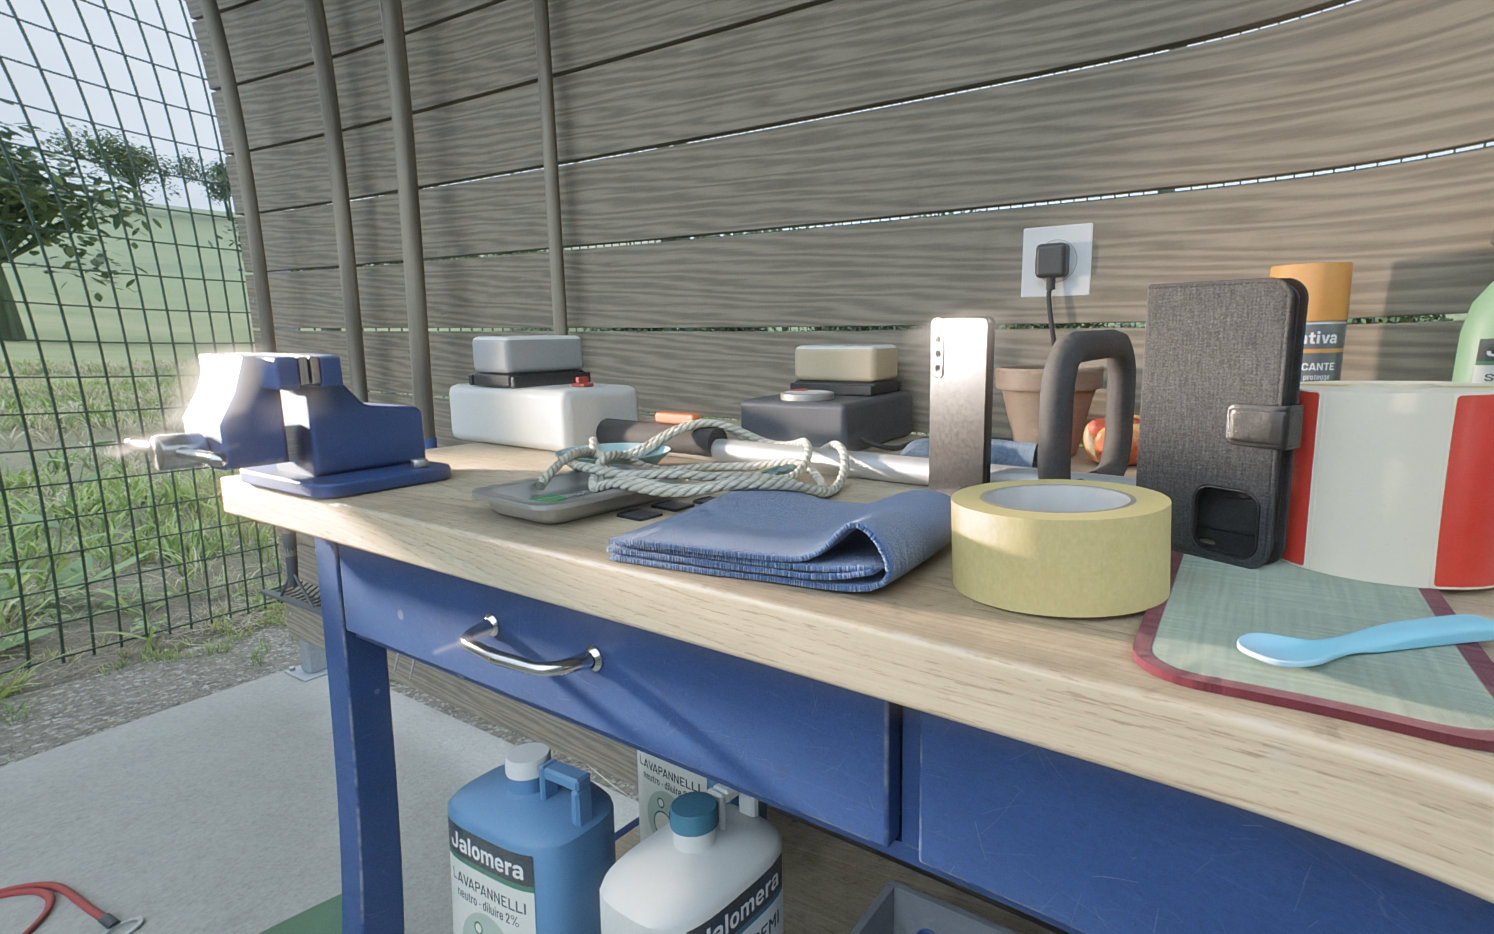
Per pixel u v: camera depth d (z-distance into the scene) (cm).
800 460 80.0
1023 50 97.6
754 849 81.7
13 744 216.1
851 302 115.6
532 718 174.7
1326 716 31.5
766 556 47.1
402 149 157.1
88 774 197.1
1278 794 31.1
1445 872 29.0
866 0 108.3
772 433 97.9
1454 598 44.9
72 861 168.7
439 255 171.5
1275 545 48.5
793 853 117.9
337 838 164.6
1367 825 29.8
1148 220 92.2
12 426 774.7
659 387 140.0
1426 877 34.1
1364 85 80.6
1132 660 36.5
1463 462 43.9
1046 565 41.1
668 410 139.5
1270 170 85.1
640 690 60.0
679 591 48.2
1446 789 28.5
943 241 106.5
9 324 3846.0
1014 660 36.7
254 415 71.1
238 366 70.5
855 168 112.5
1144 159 91.6
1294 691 32.7
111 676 248.2
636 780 157.4
